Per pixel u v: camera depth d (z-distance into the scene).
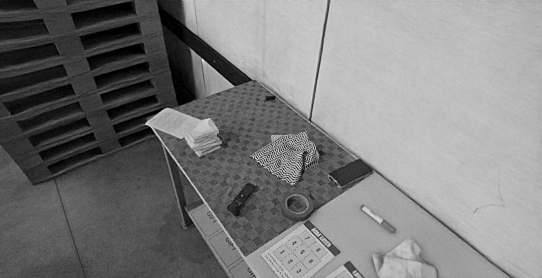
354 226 1.081
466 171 0.969
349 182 1.204
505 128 0.826
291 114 1.535
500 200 0.912
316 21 1.247
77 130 2.277
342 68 1.230
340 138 1.403
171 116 1.492
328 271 0.961
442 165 1.034
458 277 0.954
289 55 1.471
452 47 0.860
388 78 1.076
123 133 2.491
